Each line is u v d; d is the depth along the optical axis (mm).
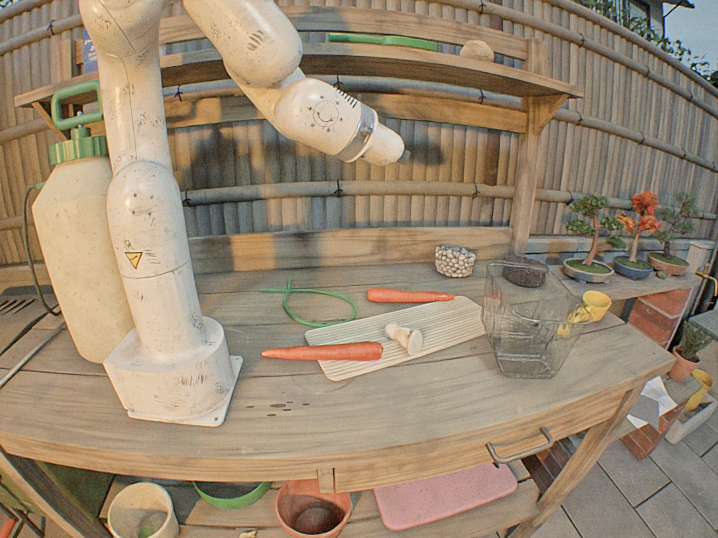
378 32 566
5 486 454
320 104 307
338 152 360
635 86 862
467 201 980
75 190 309
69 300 346
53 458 306
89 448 258
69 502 400
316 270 748
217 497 694
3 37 513
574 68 824
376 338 479
